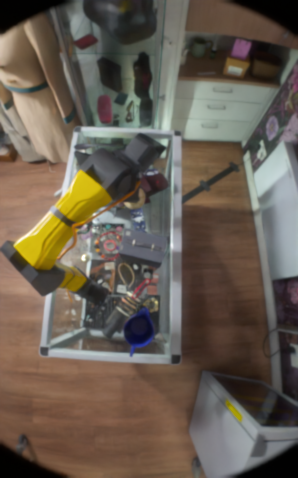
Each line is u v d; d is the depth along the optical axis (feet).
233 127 5.974
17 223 5.926
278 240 4.590
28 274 1.161
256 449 2.250
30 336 5.149
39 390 4.812
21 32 1.981
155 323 3.141
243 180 6.465
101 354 2.457
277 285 5.080
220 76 4.498
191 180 6.414
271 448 2.269
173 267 2.742
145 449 4.515
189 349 5.178
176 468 4.380
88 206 1.237
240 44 3.850
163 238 2.394
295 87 4.032
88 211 1.285
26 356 5.015
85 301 4.278
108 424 4.661
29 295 5.417
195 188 6.338
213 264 5.755
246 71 4.593
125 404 4.801
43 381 4.875
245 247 5.903
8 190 6.194
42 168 6.411
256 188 5.485
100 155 1.251
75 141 3.217
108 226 4.414
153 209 4.736
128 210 4.821
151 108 3.461
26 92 2.832
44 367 4.965
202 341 5.234
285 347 4.646
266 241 5.073
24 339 5.123
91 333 4.121
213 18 2.942
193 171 6.499
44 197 6.155
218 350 5.182
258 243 5.903
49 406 4.720
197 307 5.450
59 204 1.228
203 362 5.101
